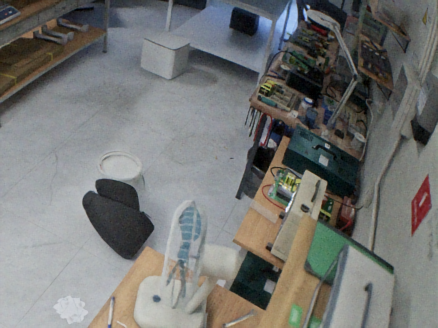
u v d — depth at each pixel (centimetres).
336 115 178.4
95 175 278.5
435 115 78.5
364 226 143.9
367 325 61.7
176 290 135.1
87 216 236.2
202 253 108.1
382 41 206.2
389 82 150.8
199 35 360.0
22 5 260.1
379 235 118.1
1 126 308.1
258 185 256.8
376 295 64.9
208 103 328.9
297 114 202.9
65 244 248.8
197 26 373.4
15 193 270.3
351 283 66.2
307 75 208.1
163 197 268.5
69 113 315.8
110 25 411.6
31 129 305.3
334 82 215.1
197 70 360.1
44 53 312.9
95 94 330.8
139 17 428.5
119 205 227.8
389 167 129.4
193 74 355.2
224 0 295.7
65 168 282.1
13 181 276.1
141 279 141.4
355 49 220.6
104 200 227.9
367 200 145.6
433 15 74.3
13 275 238.0
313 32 273.4
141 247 247.6
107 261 242.5
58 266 240.9
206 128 309.3
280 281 85.2
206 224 108.9
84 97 328.2
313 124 197.0
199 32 364.4
